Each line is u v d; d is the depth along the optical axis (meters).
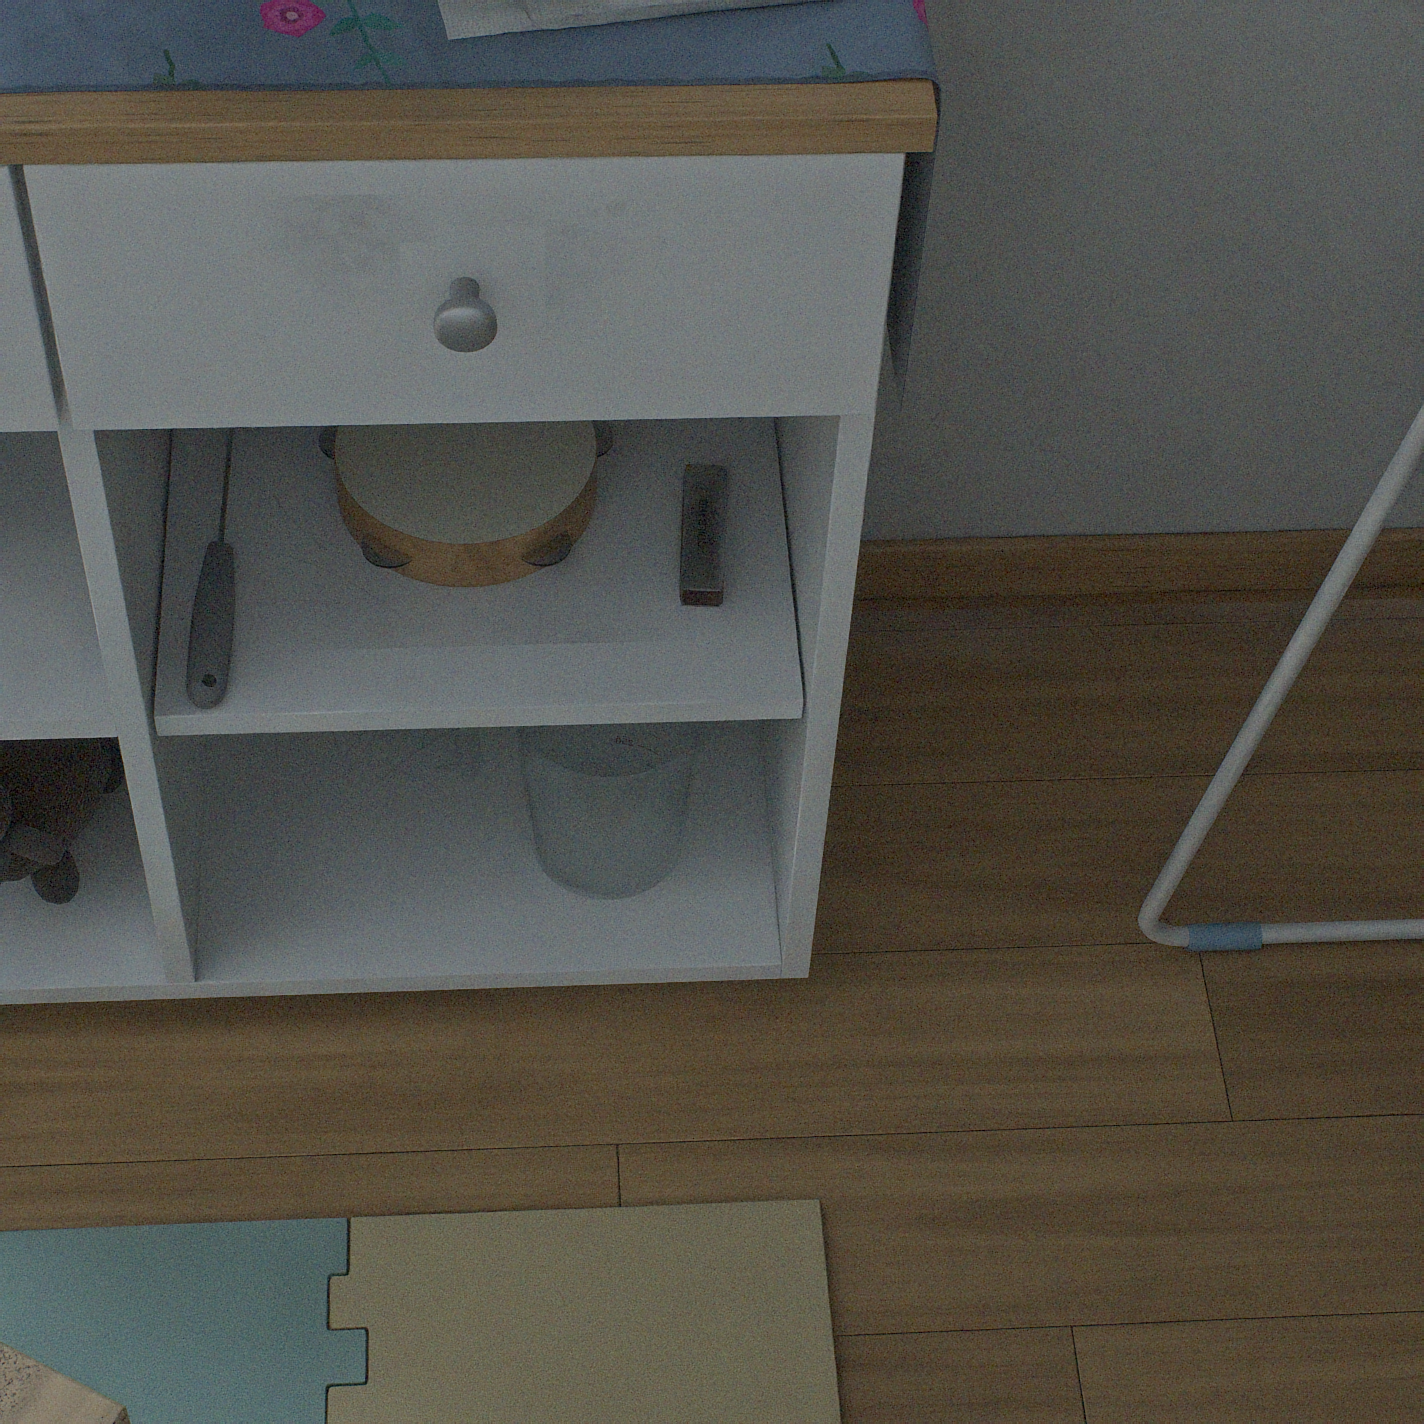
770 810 1.946
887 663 2.145
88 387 1.410
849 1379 1.798
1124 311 1.976
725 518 1.745
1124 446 2.082
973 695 2.130
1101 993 1.977
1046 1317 1.829
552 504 1.721
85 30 1.319
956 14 1.769
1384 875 2.046
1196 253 1.938
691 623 1.720
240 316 1.380
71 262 1.346
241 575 1.729
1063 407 2.047
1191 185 1.890
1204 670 2.153
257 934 1.887
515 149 1.308
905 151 1.323
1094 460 2.092
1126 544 2.150
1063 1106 1.922
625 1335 1.799
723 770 1.982
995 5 1.765
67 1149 1.874
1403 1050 1.959
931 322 1.973
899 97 1.315
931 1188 1.881
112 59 1.308
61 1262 1.814
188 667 1.665
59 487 1.765
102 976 1.863
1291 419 2.071
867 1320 1.823
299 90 1.301
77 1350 1.779
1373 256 1.951
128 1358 1.777
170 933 1.816
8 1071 1.907
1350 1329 1.832
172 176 1.310
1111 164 1.872
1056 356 2.006
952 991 1.973
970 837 2.052
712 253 1.368
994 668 2.146
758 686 1.693
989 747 2.101
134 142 1.290
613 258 1.366
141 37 1.317
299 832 1.937
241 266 1.355
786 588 1.739
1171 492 2.124
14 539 1.739
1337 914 2.024
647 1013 1.953
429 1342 1.791
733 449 1.806
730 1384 1.782
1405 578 2.200
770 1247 1.840
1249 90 1.831
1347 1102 1.932
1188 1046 1.954
